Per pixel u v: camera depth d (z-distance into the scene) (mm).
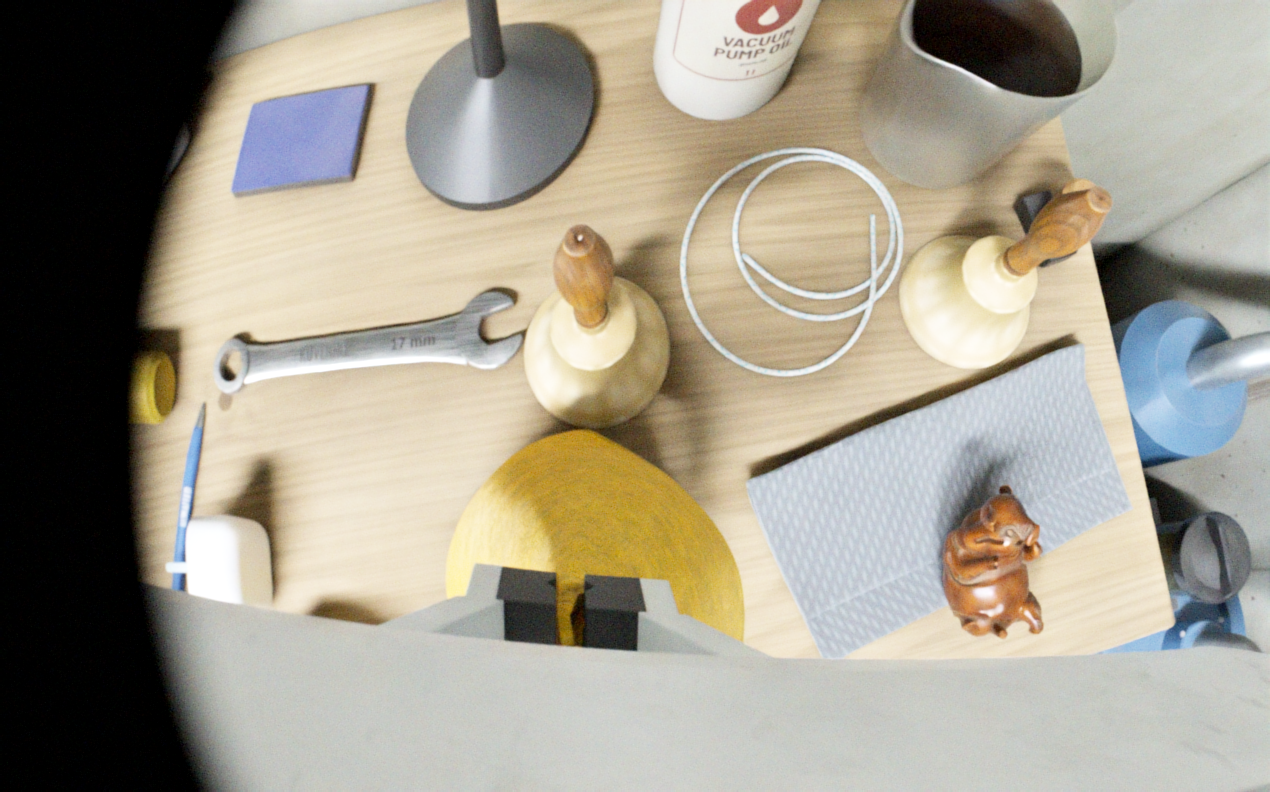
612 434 393
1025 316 511
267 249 291
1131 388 969
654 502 227
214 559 222
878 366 471
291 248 301
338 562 303
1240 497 1274
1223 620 1144
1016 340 507
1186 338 990
